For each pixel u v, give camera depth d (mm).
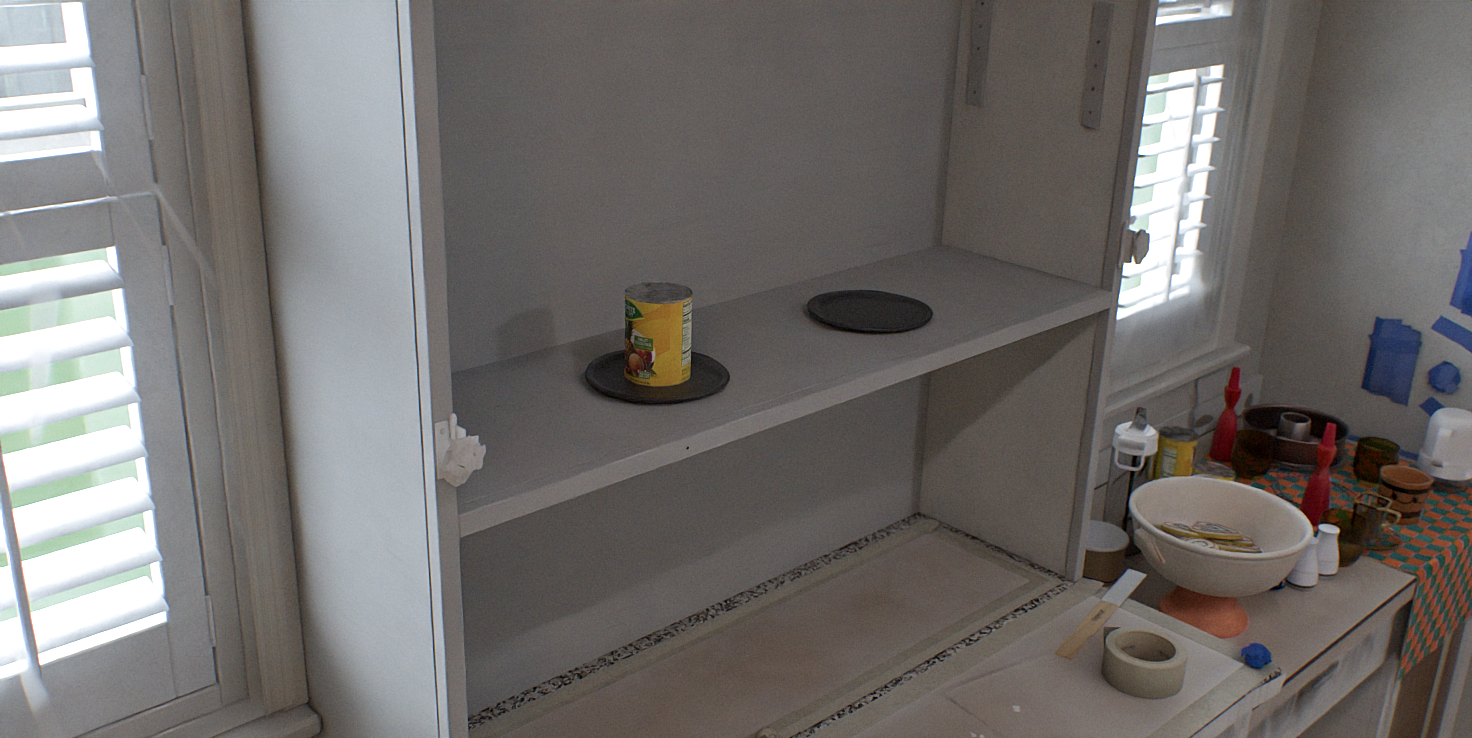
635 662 1876
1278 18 2711
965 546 2215
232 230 1341
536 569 1767
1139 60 1842
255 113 1321
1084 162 1946
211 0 1266
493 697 1778
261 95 1303
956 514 2275
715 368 1598
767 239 1891
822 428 2091
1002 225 2074
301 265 1323
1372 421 2975
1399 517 2483
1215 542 2234
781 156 1865
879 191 2027
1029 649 1936
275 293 1381
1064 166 1972
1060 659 1914
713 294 1849
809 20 1829
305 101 1241
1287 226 3015
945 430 2251
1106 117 1904
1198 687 1858
